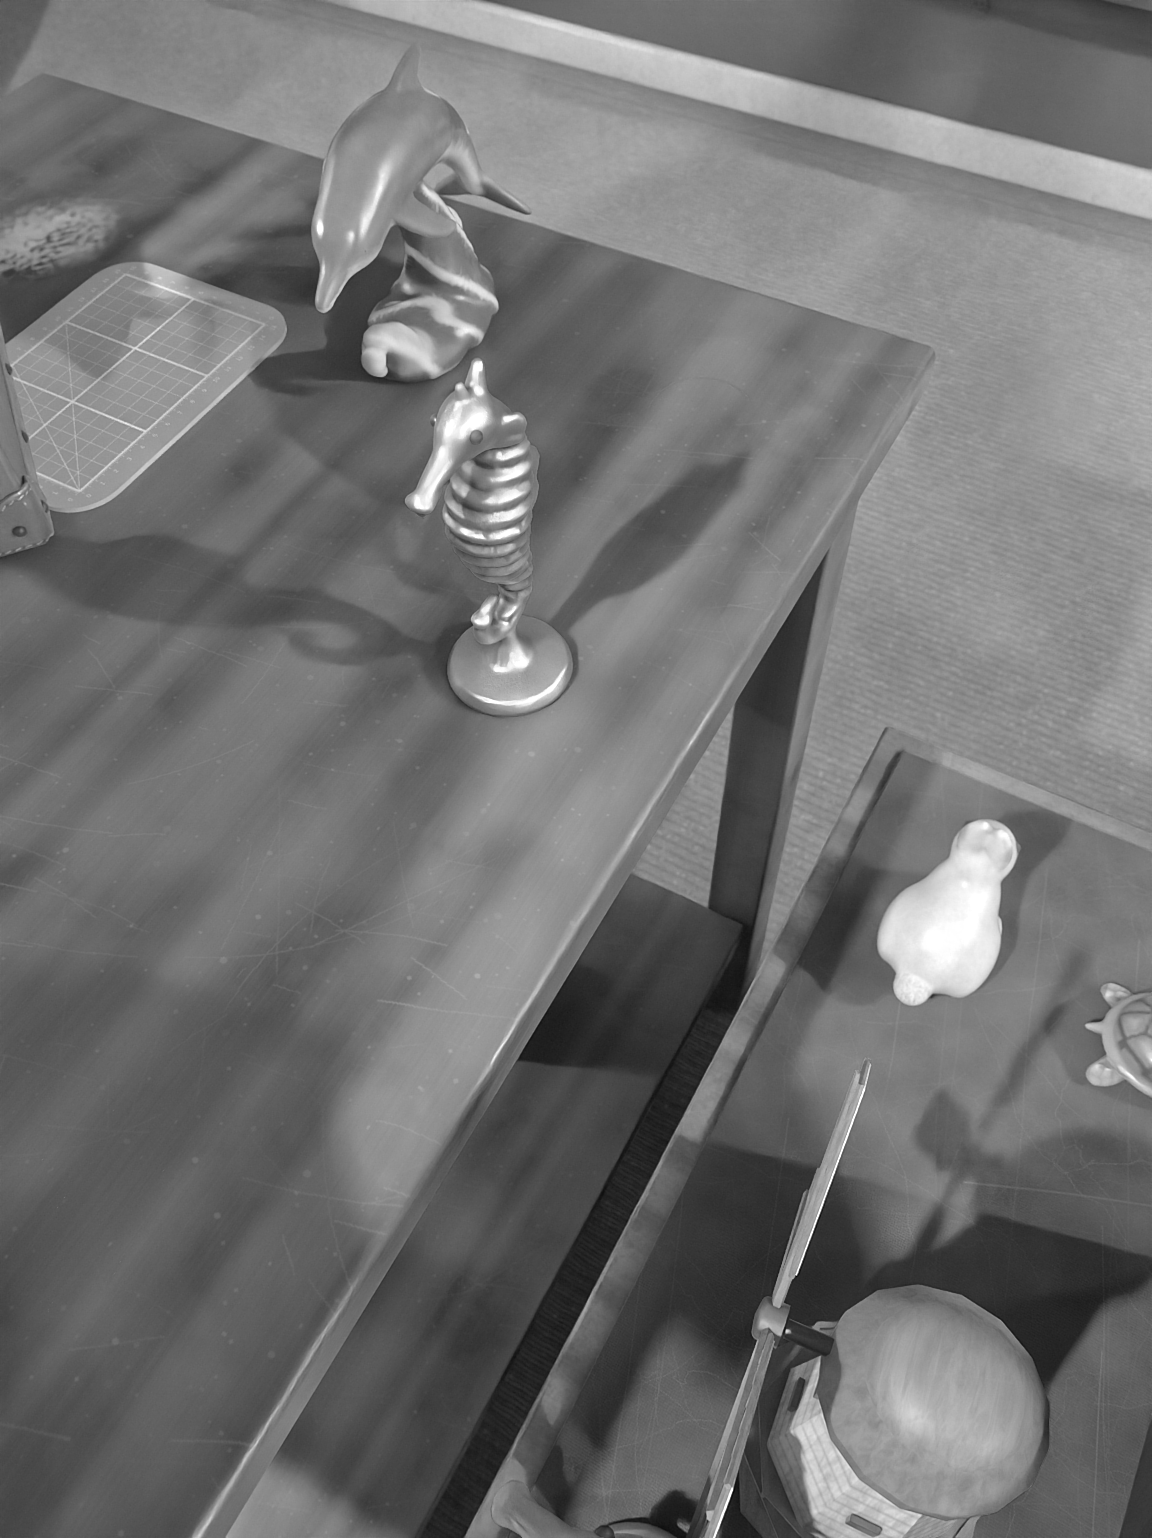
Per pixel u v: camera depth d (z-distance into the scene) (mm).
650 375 673
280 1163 436
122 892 498
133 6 2569
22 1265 418
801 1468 560
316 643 570
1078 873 861
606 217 2115
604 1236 1173
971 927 768
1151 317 1938
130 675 561
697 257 2046
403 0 2479
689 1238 728
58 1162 437
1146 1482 635
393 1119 444
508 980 474
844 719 1510
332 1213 426
